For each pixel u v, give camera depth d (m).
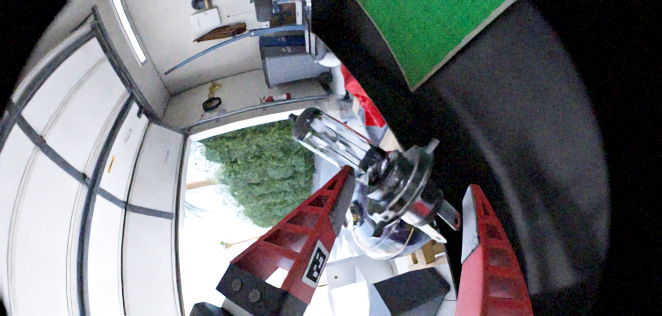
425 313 0.972
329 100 1.518
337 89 2.214
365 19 0.147
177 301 1.398
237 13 1.704
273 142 3.795
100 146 0.966
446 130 0.115
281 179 5.417
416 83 0.125
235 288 0.060
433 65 0.097
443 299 1.012
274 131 3.779
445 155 0.113
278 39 2.111
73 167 0.667
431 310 0.976
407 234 0.317
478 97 0.073
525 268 0.056
